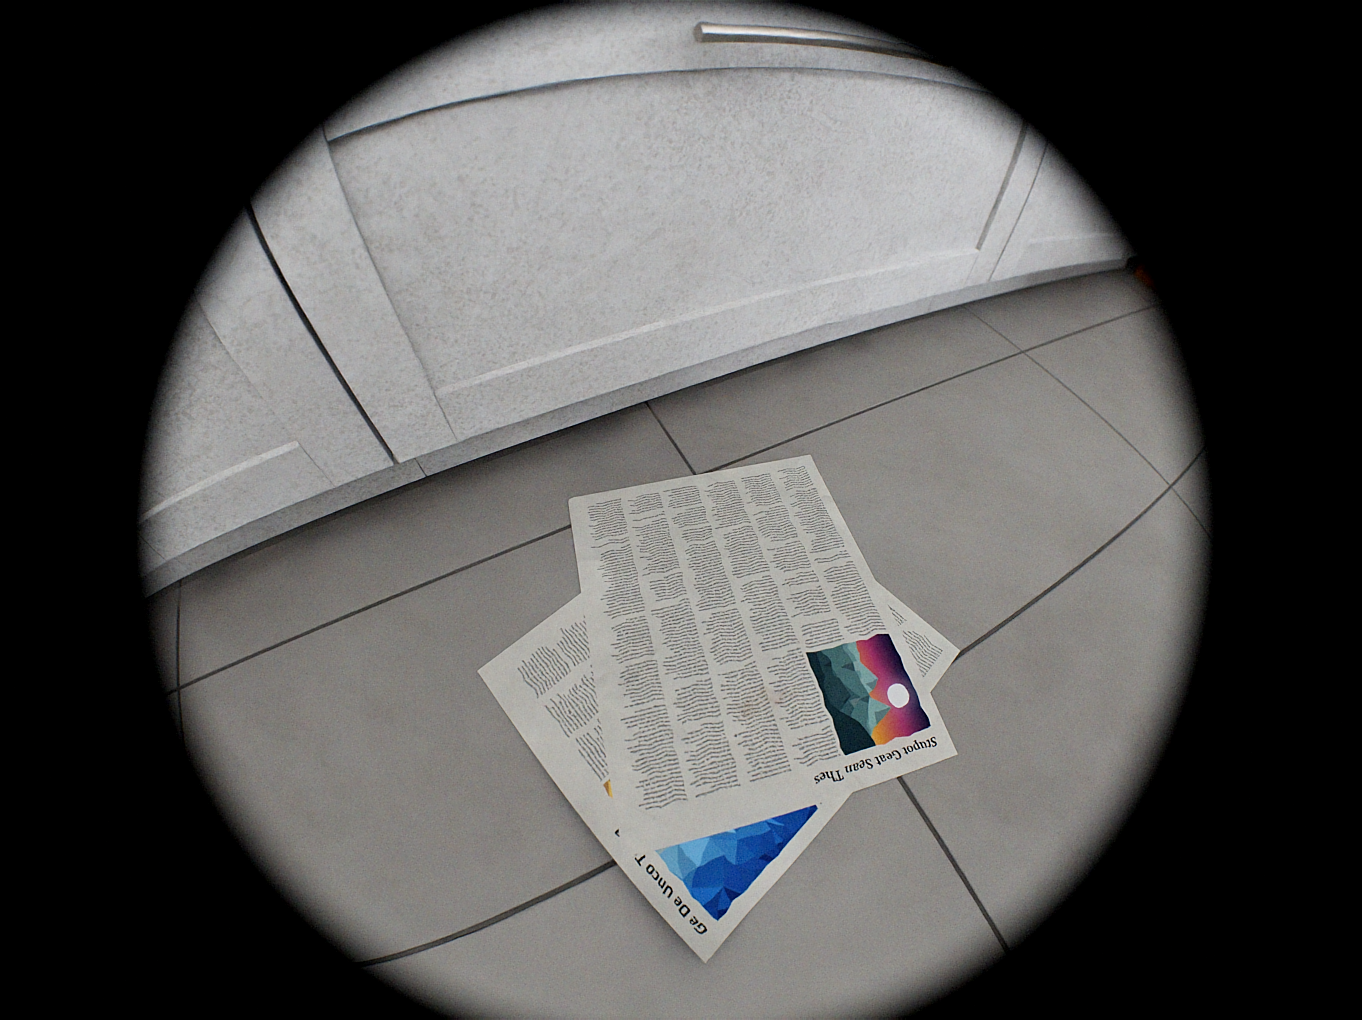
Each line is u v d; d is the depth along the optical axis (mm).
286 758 367
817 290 494
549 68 244
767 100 322
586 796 362
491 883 327
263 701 392
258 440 340
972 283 607
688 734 391
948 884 326
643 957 303
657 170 333
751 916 318
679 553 487
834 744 386
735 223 398
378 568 473
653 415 602
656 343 453
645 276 401
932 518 517
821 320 534
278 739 375
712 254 413
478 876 329
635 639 436
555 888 328
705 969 299
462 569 476
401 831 343
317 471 380
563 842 345
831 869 335
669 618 447
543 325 393
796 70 309
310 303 283
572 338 416
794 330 527
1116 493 544
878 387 637
